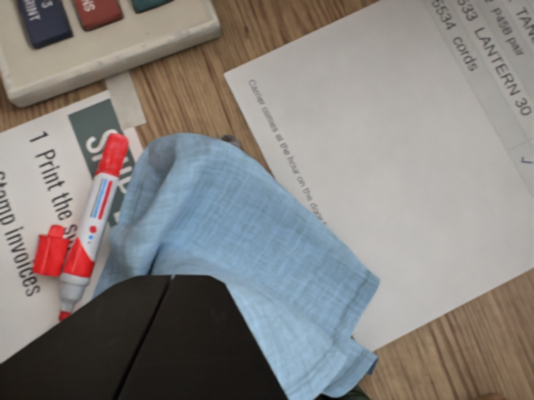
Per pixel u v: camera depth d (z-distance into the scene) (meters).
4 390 0.081
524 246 0.297
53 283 0.292
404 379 0.287
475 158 0.304
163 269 0.231
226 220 0.290
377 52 0.313
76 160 0.302
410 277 0.294
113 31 0.291
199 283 0.119
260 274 0.291
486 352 0.289
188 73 0.311
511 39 0.315
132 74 0.310
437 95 0.310
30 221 0.297
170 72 0.311
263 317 0.151
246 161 0.279
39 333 0.288
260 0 0.318
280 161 0.303
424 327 0.291
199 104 0.308
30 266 0.293
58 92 0.297
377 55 0.313
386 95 0.309
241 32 0.315
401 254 0.296
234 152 0.276
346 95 0.309
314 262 0.290
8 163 0.302
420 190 0.301
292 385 0.154
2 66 0.287
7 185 0.300
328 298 0.288
